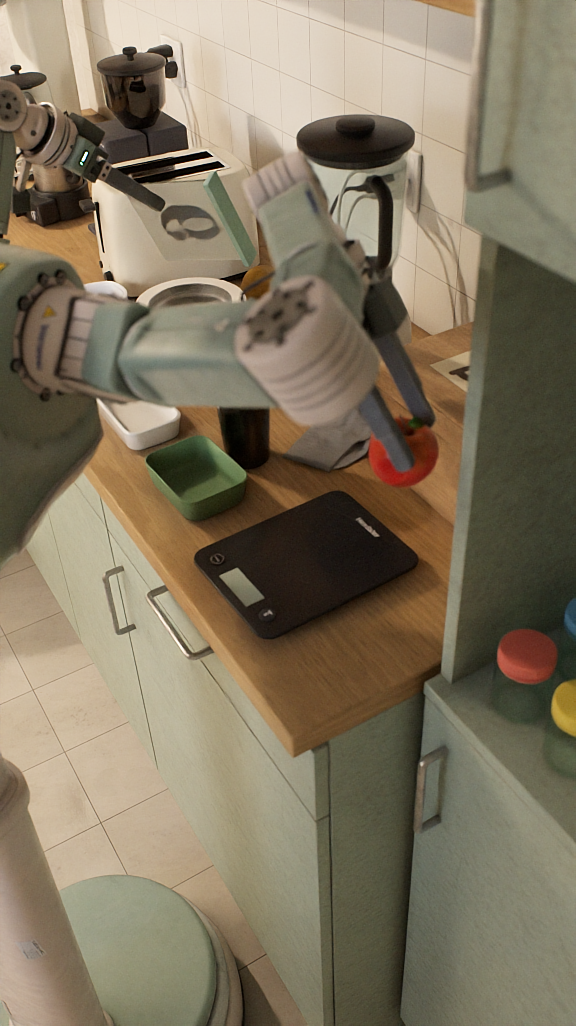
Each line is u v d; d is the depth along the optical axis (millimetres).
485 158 633
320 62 1531
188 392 676
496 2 576
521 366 772
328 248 623
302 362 572
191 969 1497
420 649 1028
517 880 973
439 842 1113
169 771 1756
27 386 776
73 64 2526
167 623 1209
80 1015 1293
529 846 925
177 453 1276
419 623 1057
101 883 1613
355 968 1342
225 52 1785
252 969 1674
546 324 760
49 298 752
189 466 1289
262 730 1121
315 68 1549
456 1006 1260
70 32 2461
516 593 958
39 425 804
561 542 950
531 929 986
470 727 947
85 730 2085
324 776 1023
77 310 741
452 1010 1279
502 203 635
